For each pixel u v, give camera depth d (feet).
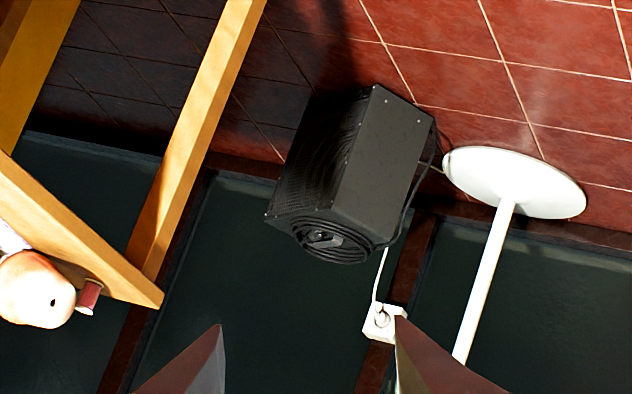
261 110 10.921
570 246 10.865
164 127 12.083
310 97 10.339
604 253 10.748
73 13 8.825
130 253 6.697
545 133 9.481
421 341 0.924
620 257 10.707
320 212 9.474
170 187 6.795
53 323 6.233
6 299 6.250
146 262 6.650
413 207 11.308
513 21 8.207
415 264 11.114
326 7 8.892
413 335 0.937
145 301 6.640
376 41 9.090
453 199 11.221
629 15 7.684
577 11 7.841
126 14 10.110
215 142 11.979
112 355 11.653
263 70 10.181
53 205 5.795
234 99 10.906
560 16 7.960
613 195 10.043
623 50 8.068
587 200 10.297
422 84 9.450
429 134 10.195
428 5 8.392
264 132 11.345
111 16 10.241
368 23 8.892
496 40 8.500
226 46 7.075
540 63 8.574
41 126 12.979
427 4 8.385
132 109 11.945
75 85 11.890
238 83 10.575
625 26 7.807
